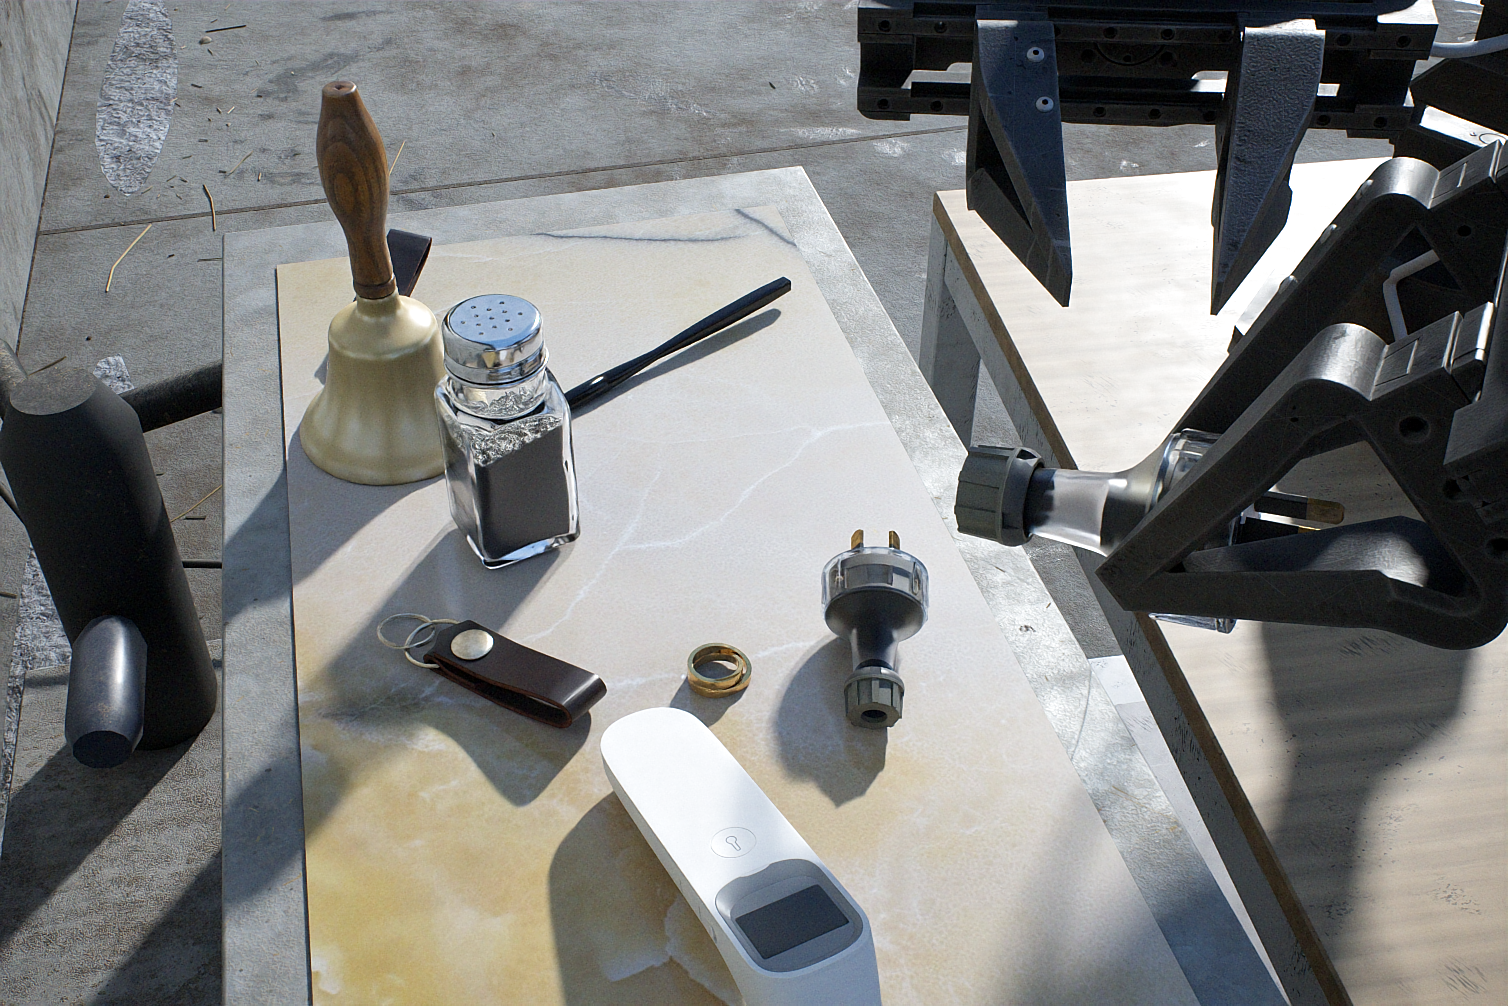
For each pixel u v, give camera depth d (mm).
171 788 1304
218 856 1252
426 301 766
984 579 619
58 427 1133
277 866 512
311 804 530
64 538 1177
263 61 2692
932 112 449
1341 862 662
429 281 780
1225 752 708
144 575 1226
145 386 1303
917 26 430
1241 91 388
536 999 474
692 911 498
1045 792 536
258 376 720
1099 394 915
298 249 805
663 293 773
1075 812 529
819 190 2363
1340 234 306
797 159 2437
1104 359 942
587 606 604
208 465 1853
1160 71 454
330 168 593
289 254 801
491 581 614
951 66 2694
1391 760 705
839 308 766
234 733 556
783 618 599
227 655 585
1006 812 529
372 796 533
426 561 623
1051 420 897
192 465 1853
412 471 658
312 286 775
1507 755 707
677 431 688
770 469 668
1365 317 890
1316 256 314
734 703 566
